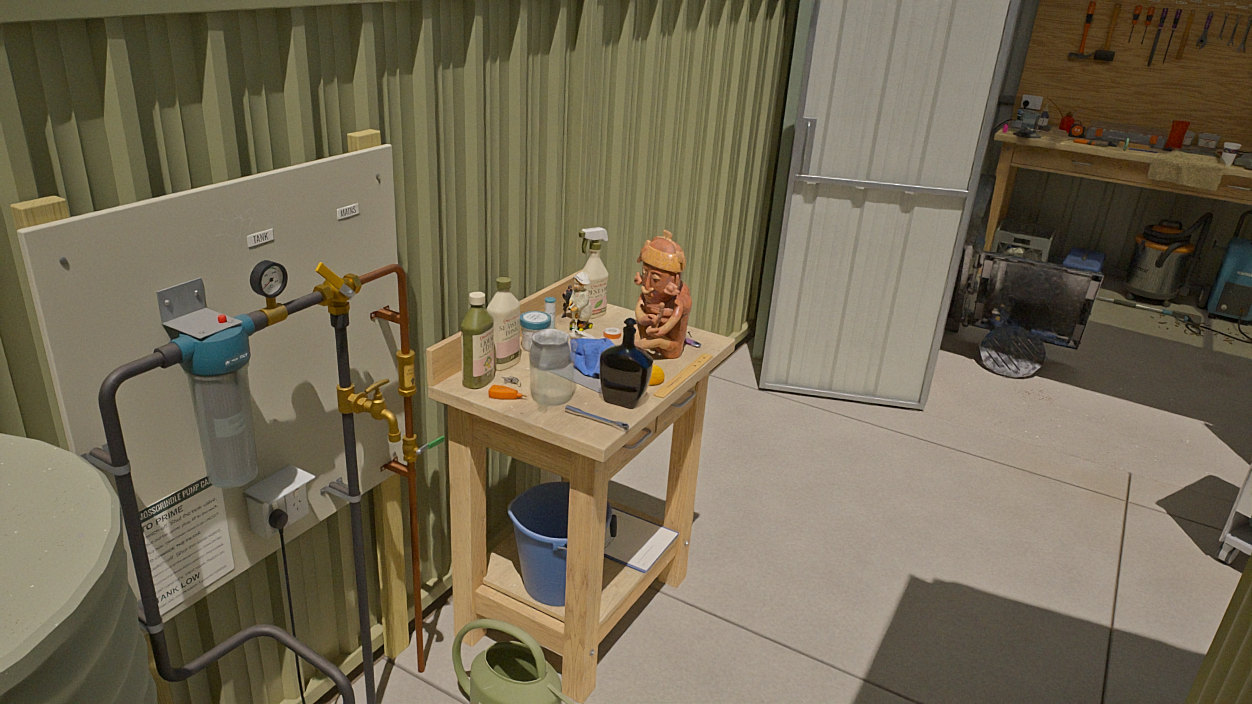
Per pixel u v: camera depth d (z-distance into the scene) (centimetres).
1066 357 468.4
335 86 191.7
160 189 163.2
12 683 86.9
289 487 189.6
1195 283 572.7
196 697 203.7
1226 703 111.7
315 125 190.0
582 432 207.8
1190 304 549.4
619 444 208.1
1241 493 304.8
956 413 406.3
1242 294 516.4
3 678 85.9
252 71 173.3
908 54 348.3
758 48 380.8
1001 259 430.4
